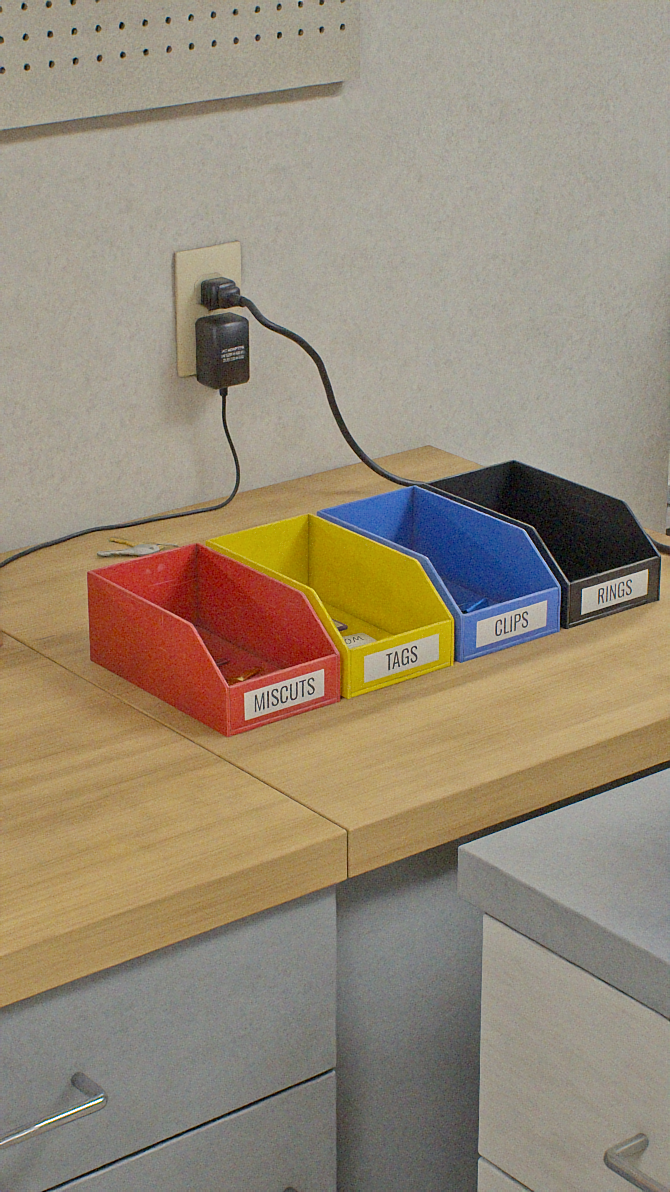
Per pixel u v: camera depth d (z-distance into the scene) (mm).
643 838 1714
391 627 2039
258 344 2342
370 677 1938
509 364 2545
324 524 2080
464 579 2133
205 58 2191
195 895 1658
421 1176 1924
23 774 1810
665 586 2146
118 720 1896
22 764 1825
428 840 1779
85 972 1619
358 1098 1856
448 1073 1909
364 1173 1883
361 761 1828
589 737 1865
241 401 2349
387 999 1844
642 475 2712
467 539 2117
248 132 2265
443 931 1860
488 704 1921
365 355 2425
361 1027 1836
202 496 2353
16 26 2069
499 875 1675
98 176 2182
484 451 2559
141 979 1662
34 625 2070
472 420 2536
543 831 1724
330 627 1927
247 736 1869
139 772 1812
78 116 2130
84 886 1654
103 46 2125
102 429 2261
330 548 2081
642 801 1767
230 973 1710
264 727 1883
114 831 1727
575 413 2623
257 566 1987
